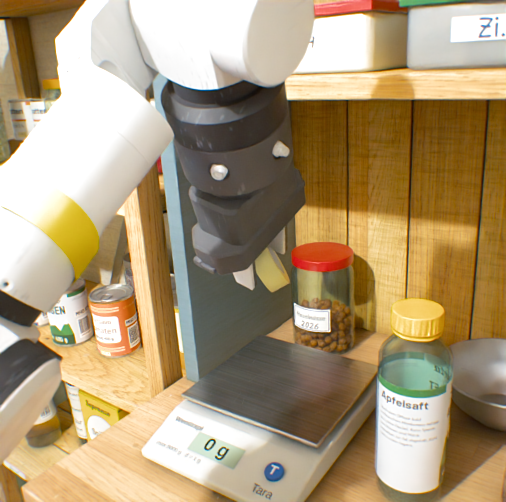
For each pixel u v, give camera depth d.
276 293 0.877
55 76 1.166
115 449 0.629
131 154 0.302
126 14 0.339
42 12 1.094
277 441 0.570
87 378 0.892
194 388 0.649
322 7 0.557
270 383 0.650
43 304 0.295
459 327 0.773
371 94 0.489
